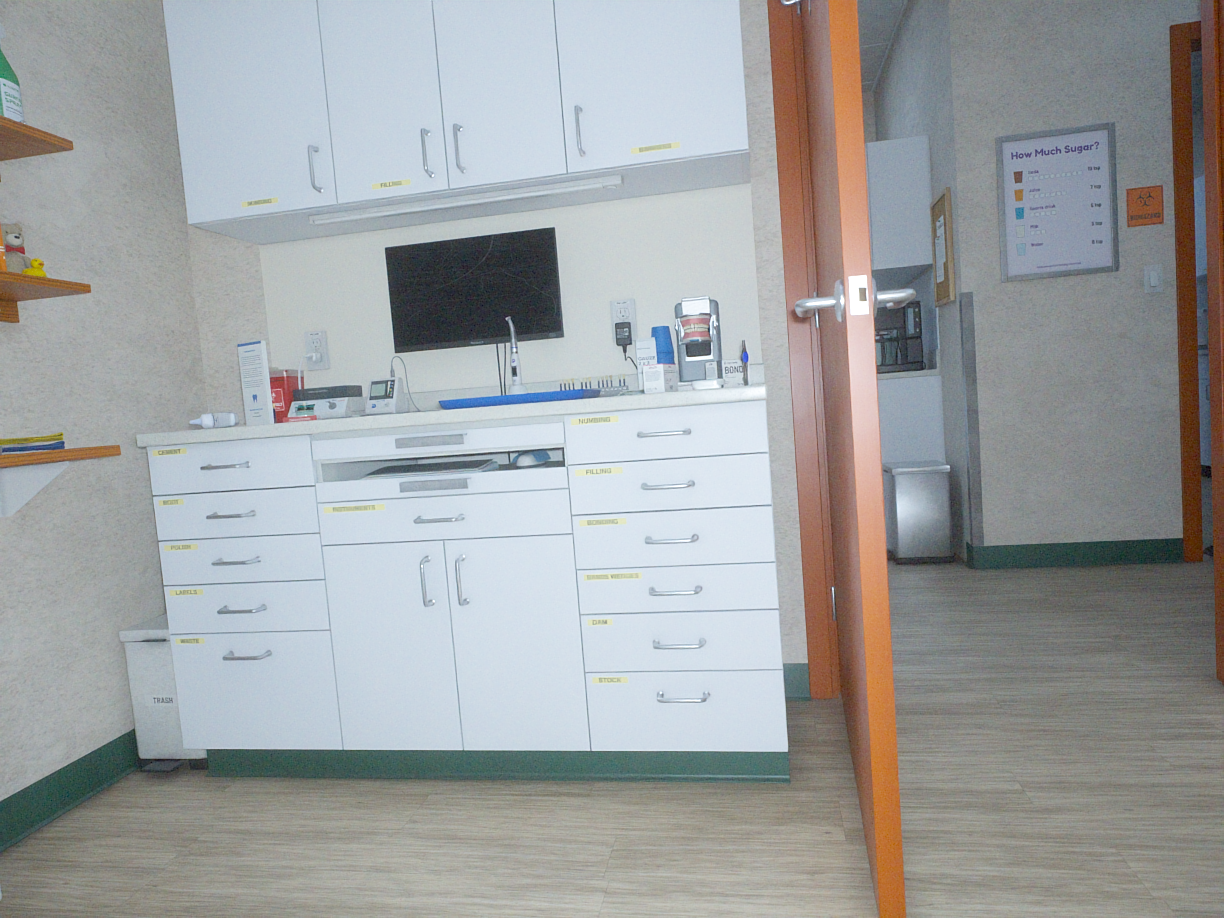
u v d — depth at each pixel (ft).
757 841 5.132
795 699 7.384
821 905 4.452
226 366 8.190
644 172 6.472
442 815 5.782
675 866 4.930
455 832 5.534
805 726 6.806
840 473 5.237
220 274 8.113
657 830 5.356
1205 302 21.575
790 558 7.325
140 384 7.392
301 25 6.626
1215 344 6.746
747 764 5.947
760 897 4.564
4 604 5.949
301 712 6.291
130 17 7.559
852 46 3.825
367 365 7.861
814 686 7.367
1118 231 11.070
